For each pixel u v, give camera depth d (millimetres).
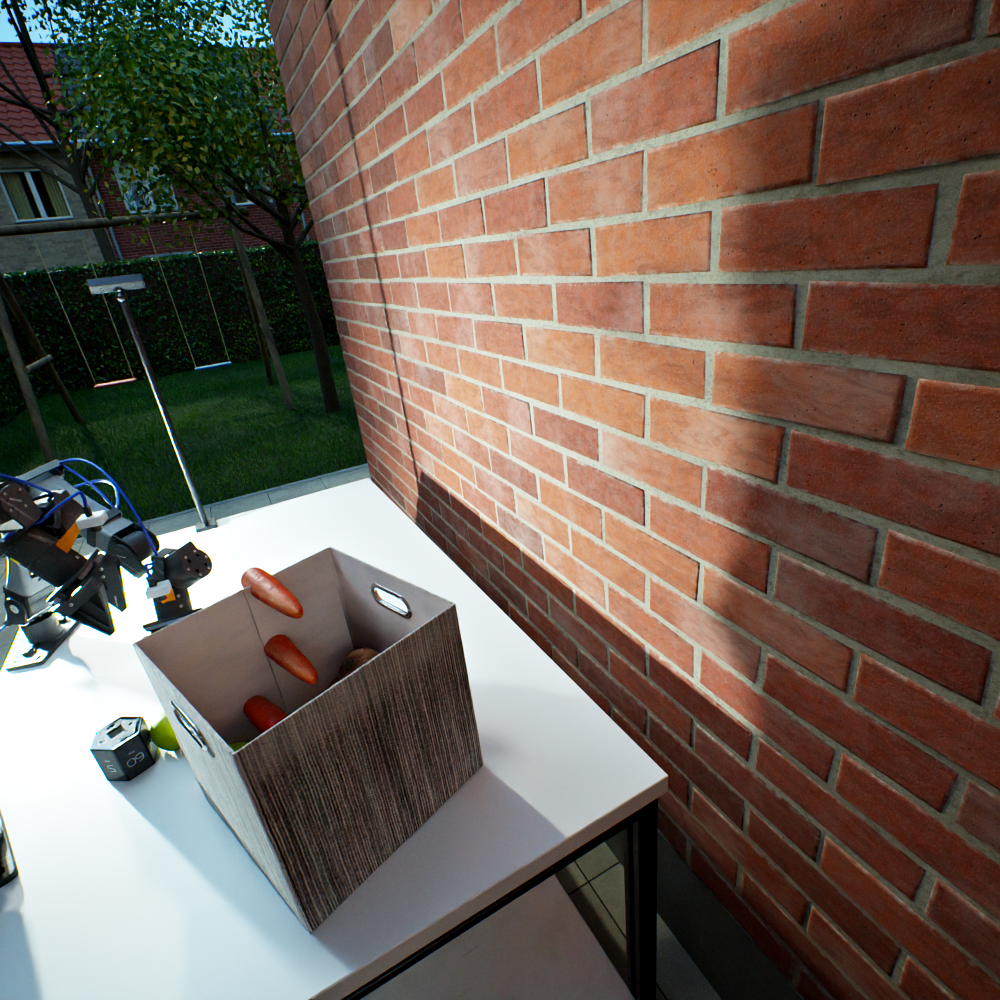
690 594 915
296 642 903
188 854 769
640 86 715
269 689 884
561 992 1062
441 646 723
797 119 556
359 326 2354
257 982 621
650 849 863
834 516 645
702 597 895
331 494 1917
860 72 499
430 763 755
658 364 831
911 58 465
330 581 926
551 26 826
